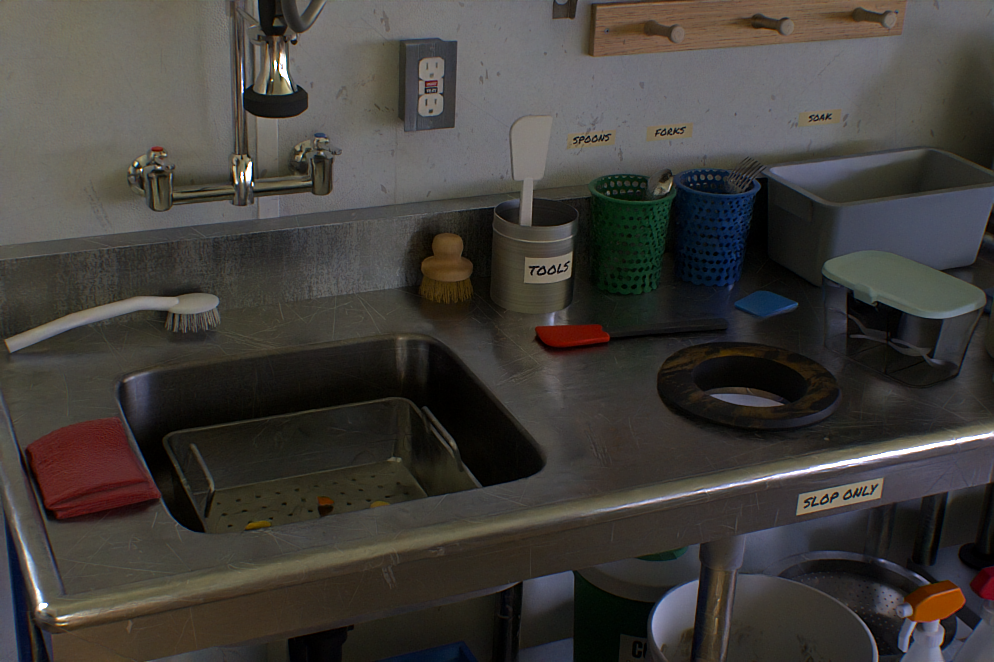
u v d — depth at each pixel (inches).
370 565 56.62
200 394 72.45
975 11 91.38
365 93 77.66
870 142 92.12
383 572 57.55
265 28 65.31
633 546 62.15
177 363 71.46
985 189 83.82
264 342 73.78
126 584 53.57
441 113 77.86
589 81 82.64
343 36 75.98
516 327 76.66
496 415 69.50
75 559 56.23
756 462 63.58
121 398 69.86
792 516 65.15
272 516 70.44
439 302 78.89
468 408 72.62
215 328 74.99
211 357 72.12
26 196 72.77
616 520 60.85
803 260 83.51
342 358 74.80
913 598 79.80
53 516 58.83
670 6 82.09
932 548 103.65
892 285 72.99
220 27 73.30
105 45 71.46
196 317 75.50
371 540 56.80
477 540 58.17
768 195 85.31
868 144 92.12
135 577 55.34
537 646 93.98
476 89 80.09
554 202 80.03
